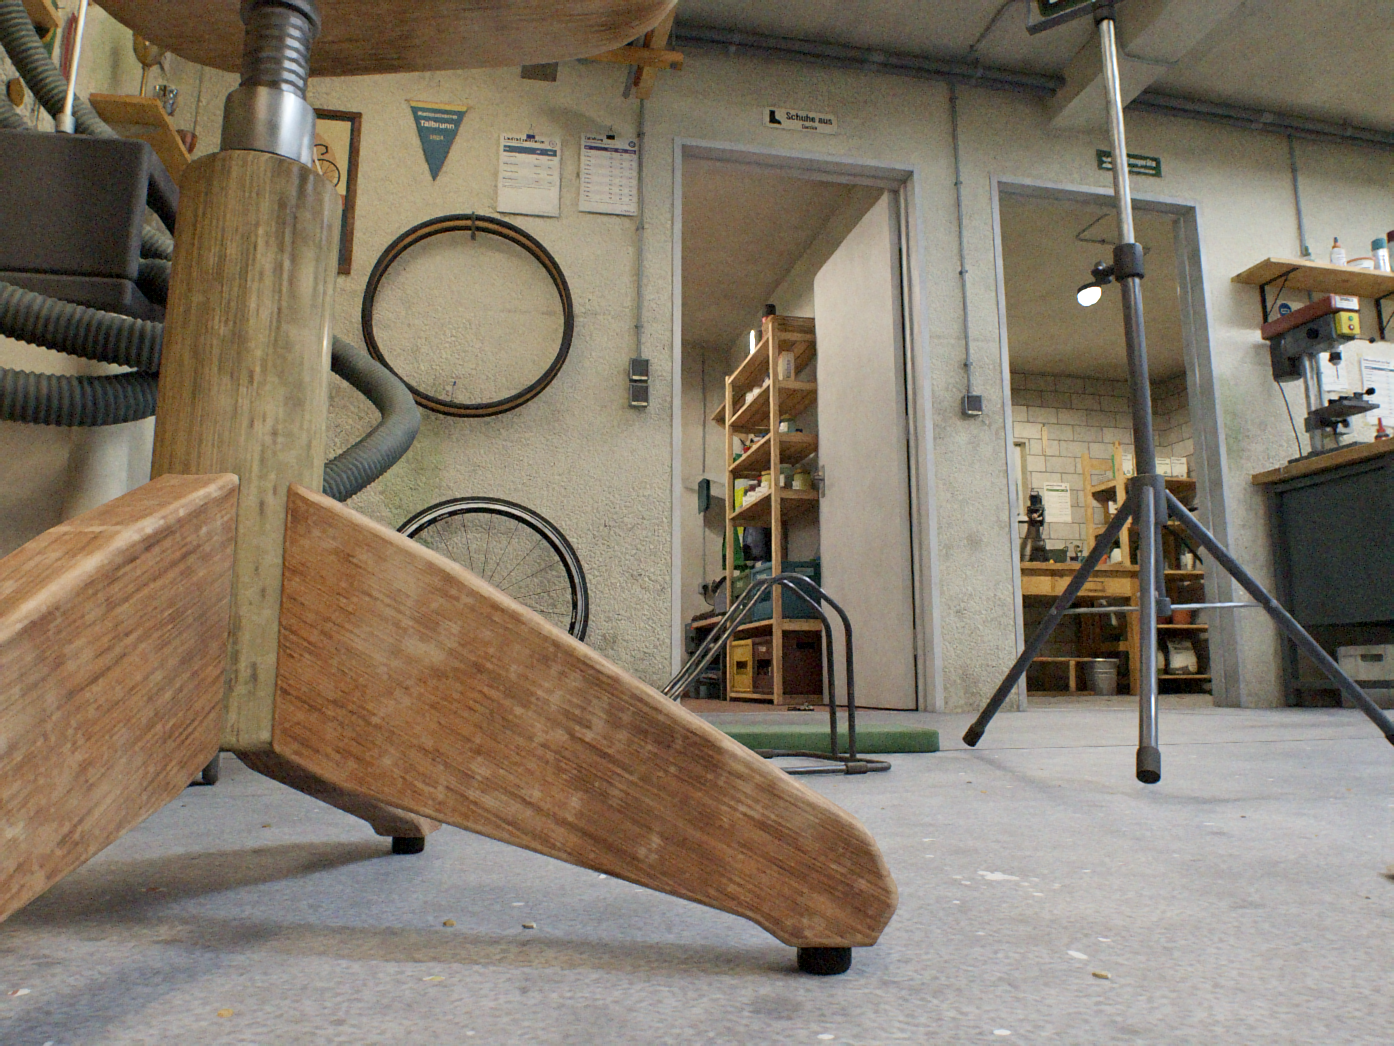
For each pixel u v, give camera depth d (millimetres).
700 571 6671
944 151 3803
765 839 386
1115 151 1489
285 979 374
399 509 3166
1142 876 571
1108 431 7502
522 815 393
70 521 345
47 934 430
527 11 615
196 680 371
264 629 406
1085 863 615
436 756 398
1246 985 362
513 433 3281
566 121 3502
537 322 3359
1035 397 7418
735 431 5565
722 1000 355
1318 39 3579
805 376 5307
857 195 4624
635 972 390
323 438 449
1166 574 7008
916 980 378
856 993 362
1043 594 6425
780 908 382
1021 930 452
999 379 3690
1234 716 2882
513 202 3399
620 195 3484
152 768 342
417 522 3062
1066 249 5325
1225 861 612
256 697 400
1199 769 1234
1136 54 3436
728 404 5576
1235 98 3974
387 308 3261
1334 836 698
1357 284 3979
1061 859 630
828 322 4532
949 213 3763
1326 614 3533
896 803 926
